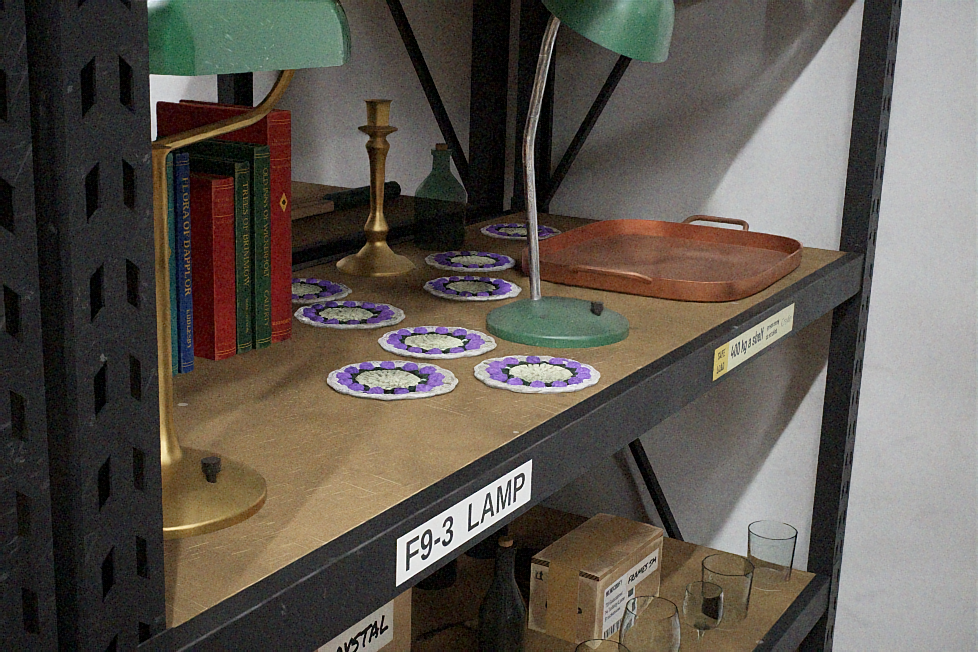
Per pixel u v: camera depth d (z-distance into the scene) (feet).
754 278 5.489
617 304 5.304
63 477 2.215
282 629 2.759
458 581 6.732
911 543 7.044
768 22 6.868
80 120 2.074
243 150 4.343
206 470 3.089
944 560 6.974
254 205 4.366
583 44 7.410
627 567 6.270
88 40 2.063
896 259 6.784
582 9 4.332
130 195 2.253
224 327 4.336
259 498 3.154
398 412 3.896
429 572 3.257
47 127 2.069
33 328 2.057
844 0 6.654
